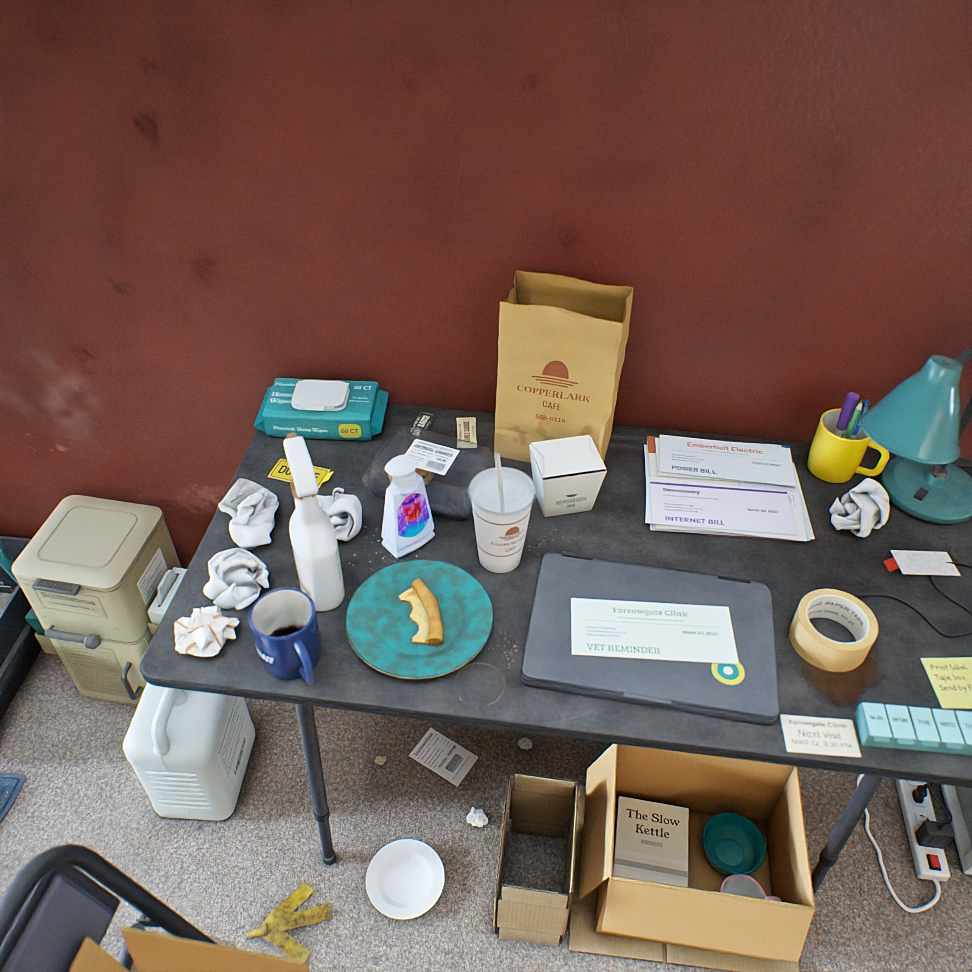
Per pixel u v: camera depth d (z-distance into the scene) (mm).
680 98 1160
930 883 1671
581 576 1229
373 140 1254
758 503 1353
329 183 1309
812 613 1200
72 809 1753
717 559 1288
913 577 1268
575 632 1156
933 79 1104
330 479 1401
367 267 1400
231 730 1701
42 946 887
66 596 1665
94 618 1702
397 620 1185
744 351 1415
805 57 1106
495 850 1705
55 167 1350
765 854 1642
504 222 1315
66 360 1620
